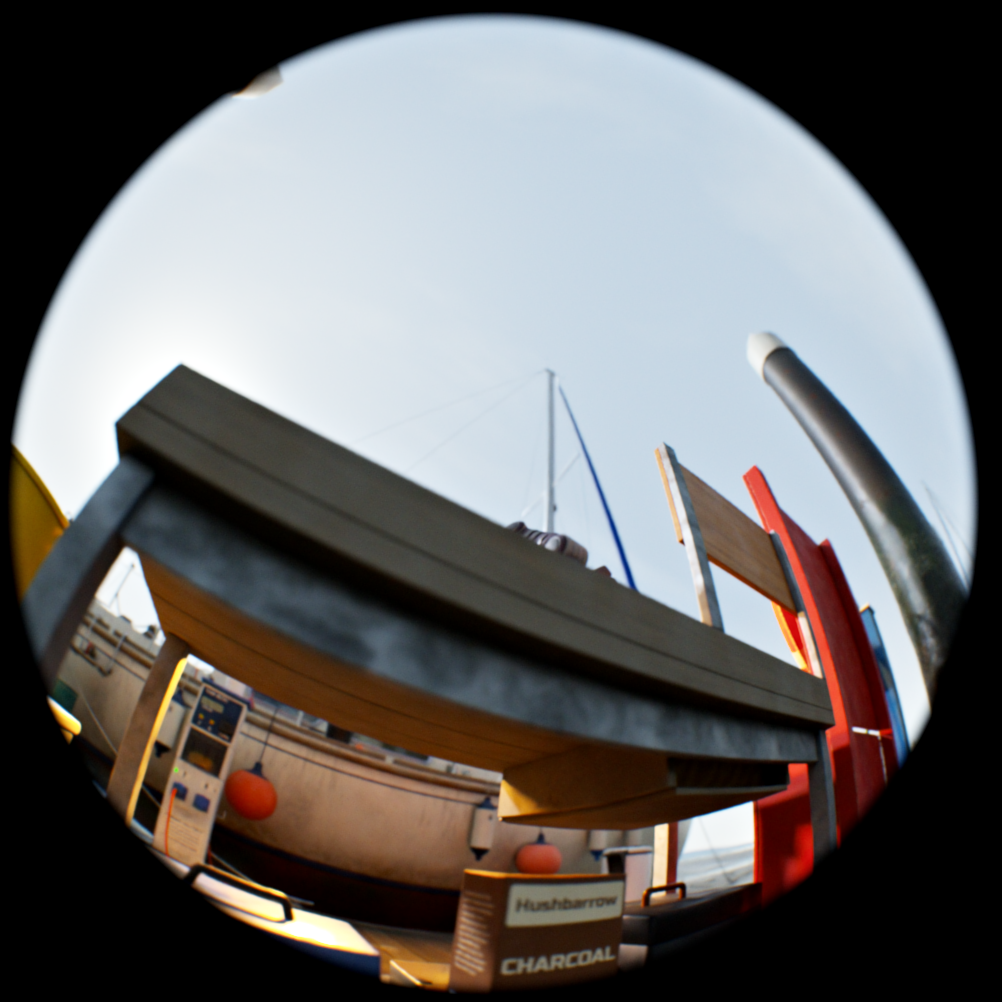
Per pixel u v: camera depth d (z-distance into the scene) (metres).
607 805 0.570
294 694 0.692
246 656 0.608
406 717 0.664
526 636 0.436
